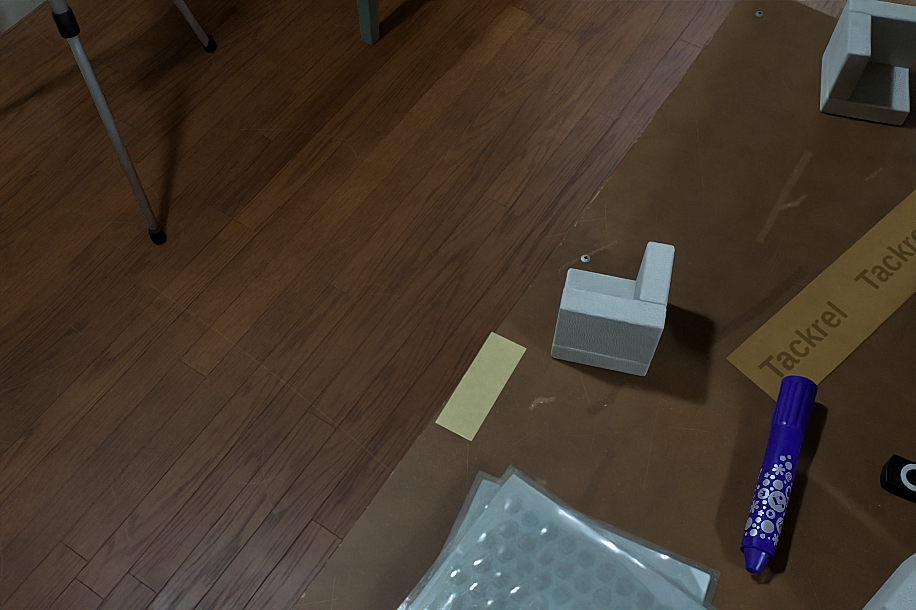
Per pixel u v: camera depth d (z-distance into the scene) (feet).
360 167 5.801
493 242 5.518
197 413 4.929
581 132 5.968
